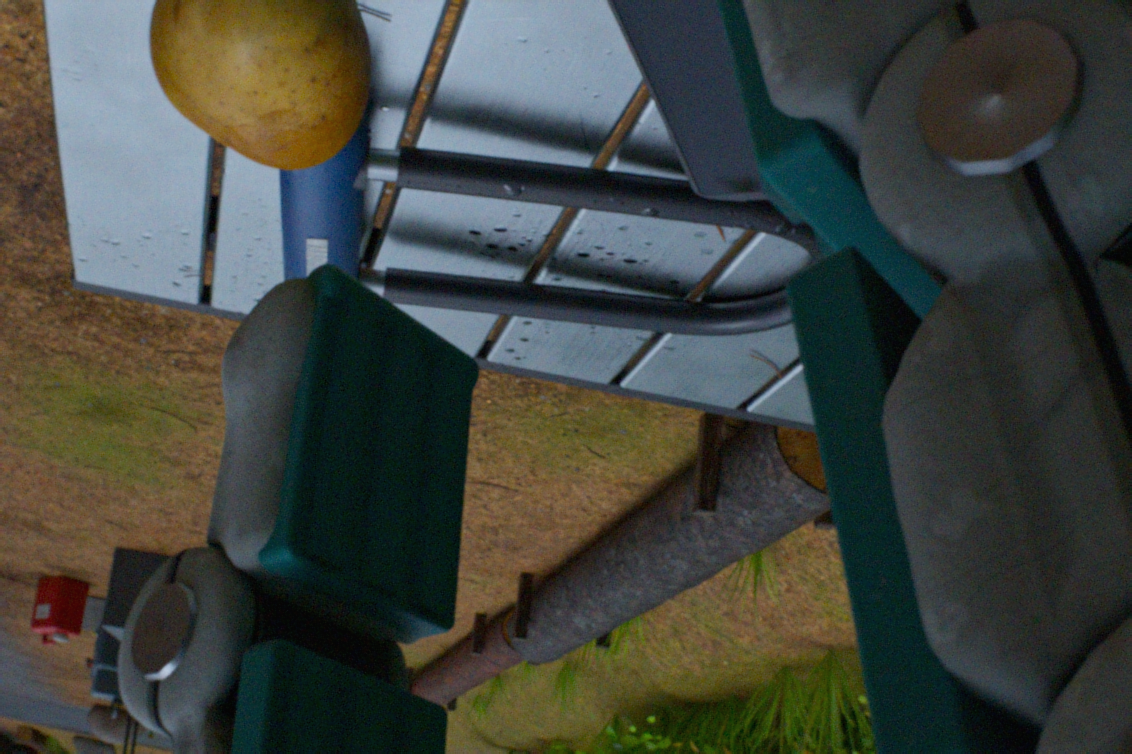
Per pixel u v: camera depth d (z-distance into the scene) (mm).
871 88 61
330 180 498
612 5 415
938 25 59
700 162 498
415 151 514
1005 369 50
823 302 57
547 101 496
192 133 540
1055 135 51
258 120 414
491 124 515
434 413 112
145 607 101
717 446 2849
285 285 109
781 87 64
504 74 482
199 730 94
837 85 61
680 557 3155
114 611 4684
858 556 50
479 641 5032
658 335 694
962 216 53
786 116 63
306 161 435
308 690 91
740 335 673
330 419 102
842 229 67
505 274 636
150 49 420
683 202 525
